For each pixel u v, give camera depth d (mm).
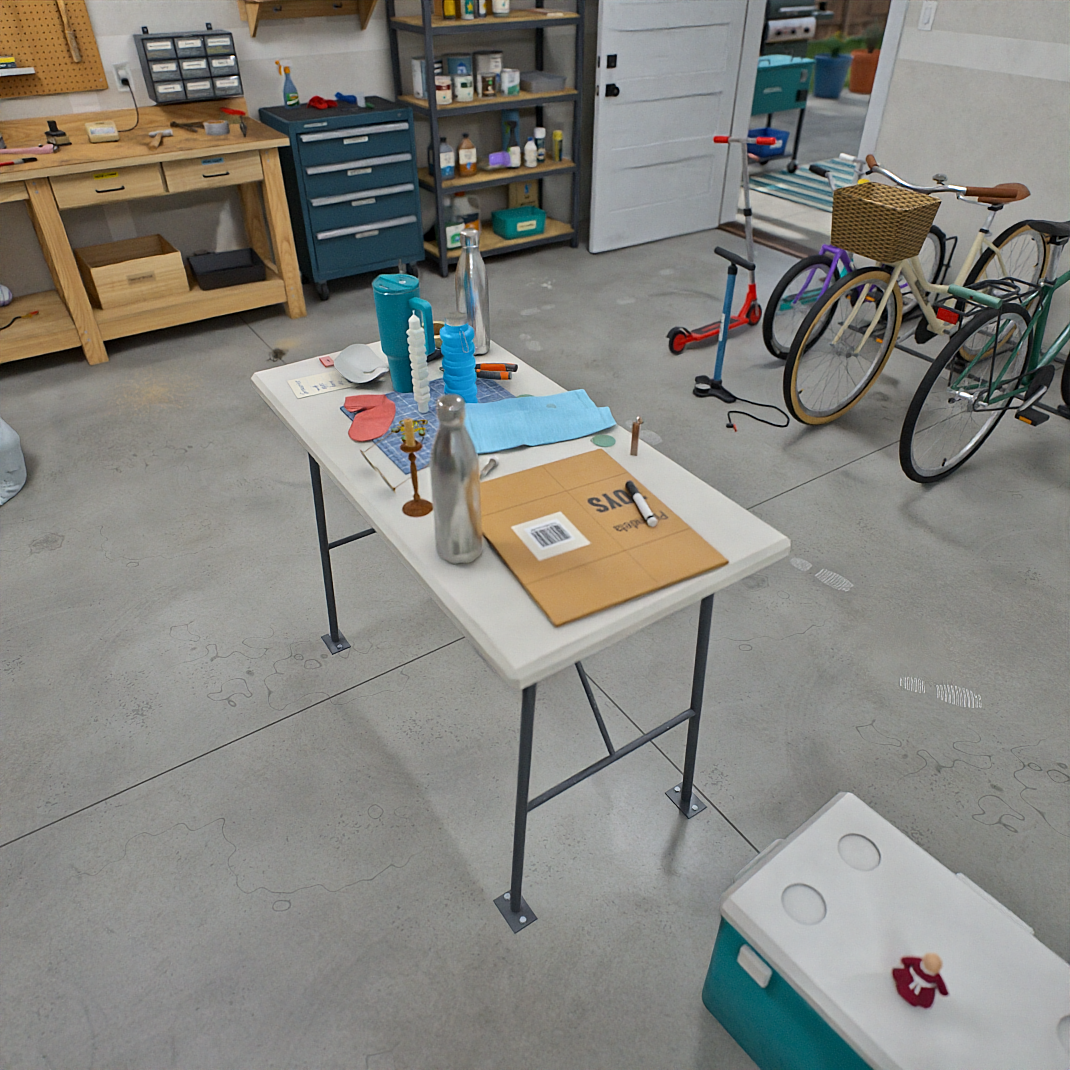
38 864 1891
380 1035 1604
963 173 4204
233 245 4607
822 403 3674
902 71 4288
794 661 2408
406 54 4613
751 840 1943
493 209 5410
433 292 4739
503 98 4602
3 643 2462
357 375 1965
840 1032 1286
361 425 1773
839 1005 1291
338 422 1799
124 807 2012
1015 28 3790
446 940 1753
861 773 2095
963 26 3971
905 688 2325
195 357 4043
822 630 2512
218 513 2995
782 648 2450
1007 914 1435
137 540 2866
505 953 1731
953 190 2942
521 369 2009
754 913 1409
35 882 1856
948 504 3048
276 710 2257
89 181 3585
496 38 4853
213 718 2234
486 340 2053
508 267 5074
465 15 4306
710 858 1906
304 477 3187
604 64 4625
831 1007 1295
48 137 3737
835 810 1571
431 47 4220
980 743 2171
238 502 3051
